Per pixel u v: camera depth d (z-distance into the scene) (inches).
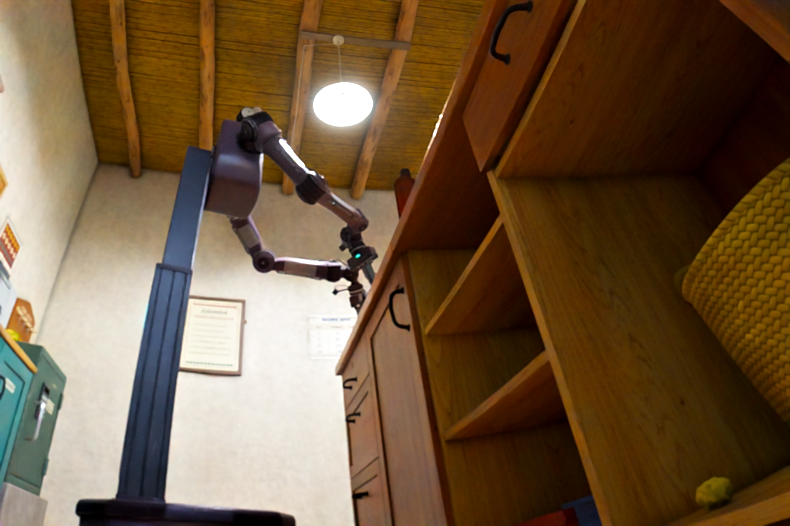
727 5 17.11
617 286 27.76
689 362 23.17
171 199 143.75
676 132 35.22
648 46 29.84
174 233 55.27
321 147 152.93
